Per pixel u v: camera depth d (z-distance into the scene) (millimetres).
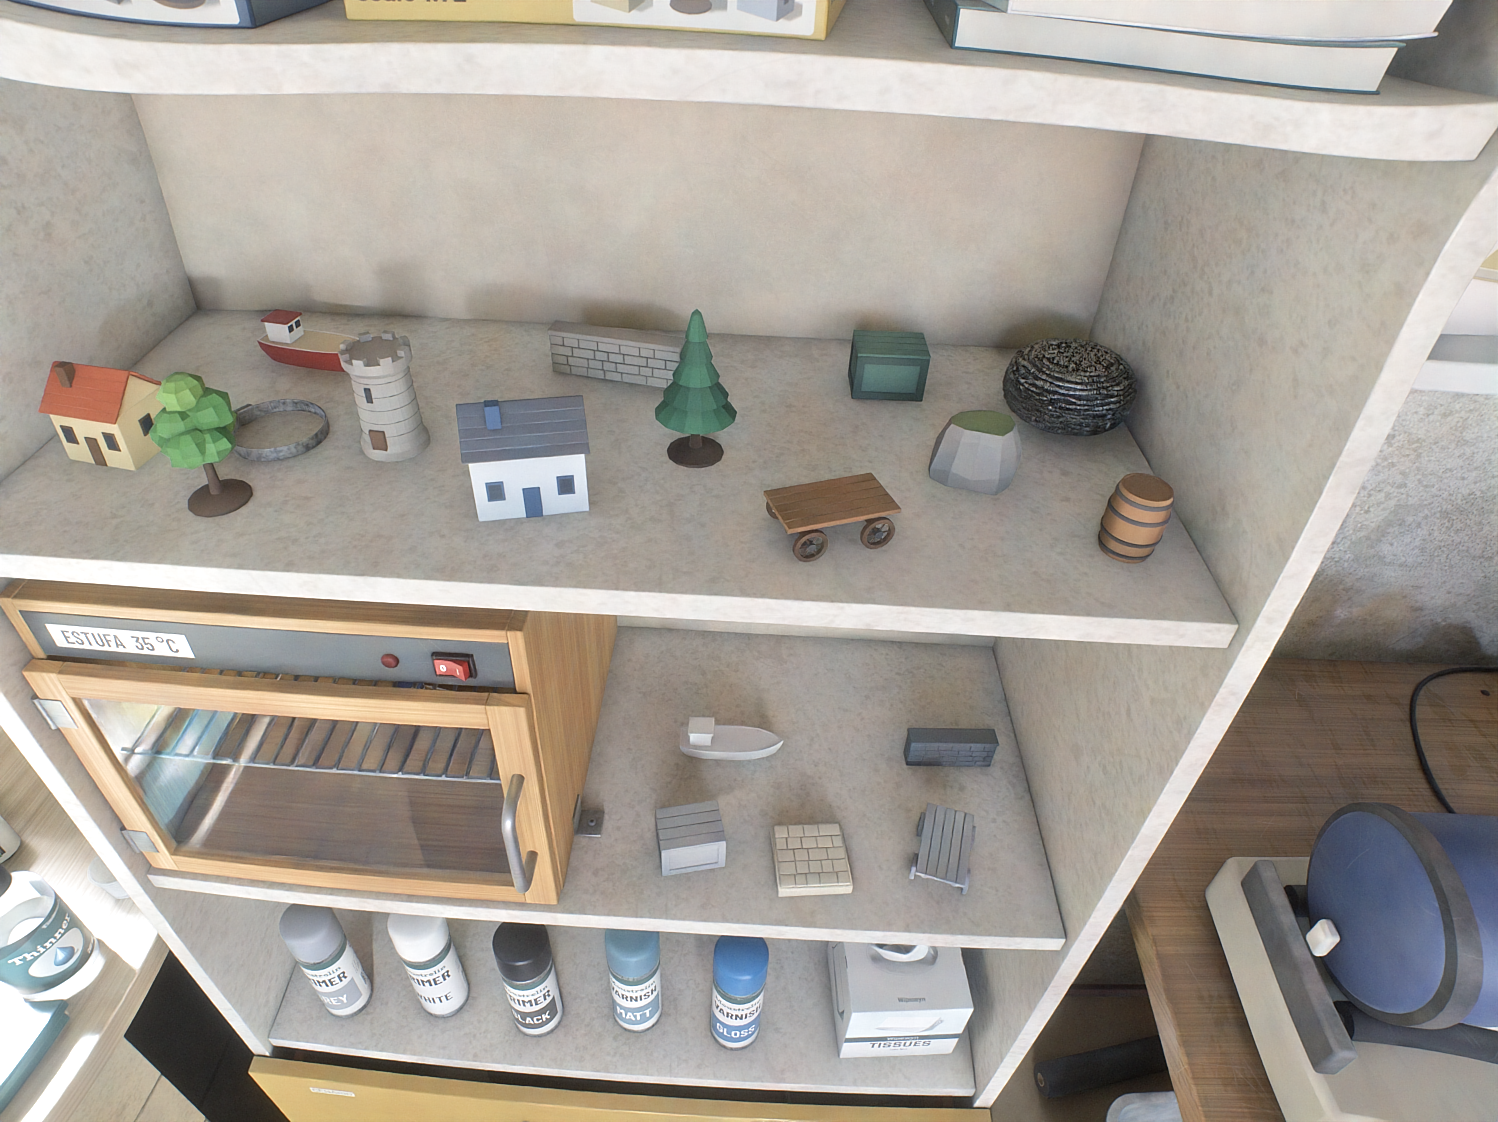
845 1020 881
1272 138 322
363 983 918
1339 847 561
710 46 319
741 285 706
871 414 637
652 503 542
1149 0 319
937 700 882
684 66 318
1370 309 377
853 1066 909
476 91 325
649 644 926
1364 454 395
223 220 685
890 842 754
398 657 546
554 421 502
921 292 704
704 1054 914
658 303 718
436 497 538
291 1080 890
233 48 316
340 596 488
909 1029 876
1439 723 850
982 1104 894
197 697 557
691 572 493
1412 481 806
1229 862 658
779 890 705
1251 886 622
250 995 863
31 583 541
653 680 887
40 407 529
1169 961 656
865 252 686
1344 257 396
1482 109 314
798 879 711
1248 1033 611
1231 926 643
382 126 639
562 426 503
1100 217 662
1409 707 866
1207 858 728
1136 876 614
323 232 690
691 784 792
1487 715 861
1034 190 652
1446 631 924
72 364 526
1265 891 604
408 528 513
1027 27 332
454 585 480
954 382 680
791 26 336
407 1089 885
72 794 610
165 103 629
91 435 537
